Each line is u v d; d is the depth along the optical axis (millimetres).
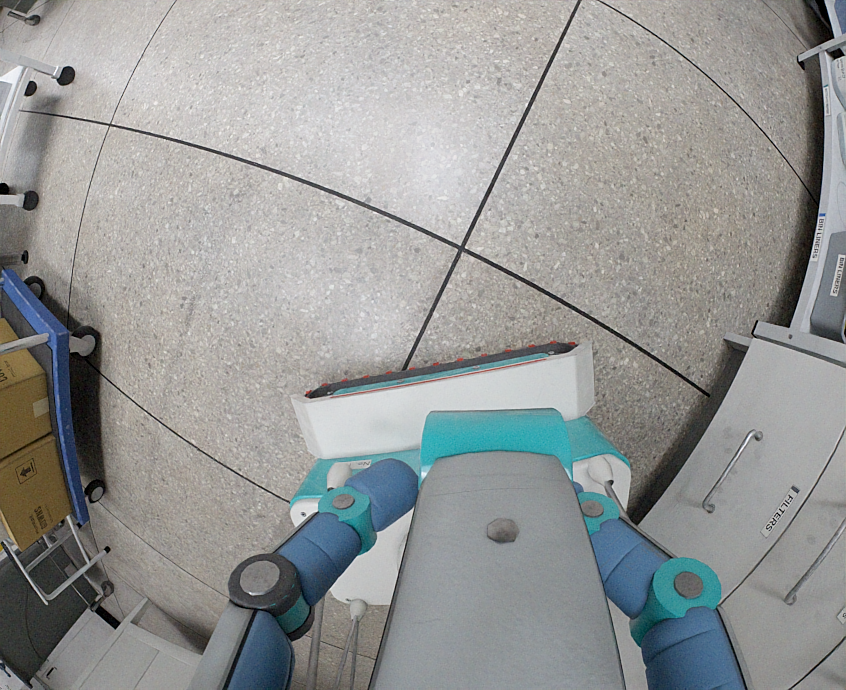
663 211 482
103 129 509
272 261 560
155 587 907
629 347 544
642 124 447
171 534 777
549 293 537
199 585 835
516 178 498
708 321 516
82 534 923
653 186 473
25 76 280
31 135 509
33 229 588
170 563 827
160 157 525
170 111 499
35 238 594
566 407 439
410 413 458
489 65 452
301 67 472
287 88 483
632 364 551
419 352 577
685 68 396
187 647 1068
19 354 452
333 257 551
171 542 789
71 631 835
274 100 490
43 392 489
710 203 463
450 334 566
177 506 737
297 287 568
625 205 489
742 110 394
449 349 572
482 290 545
